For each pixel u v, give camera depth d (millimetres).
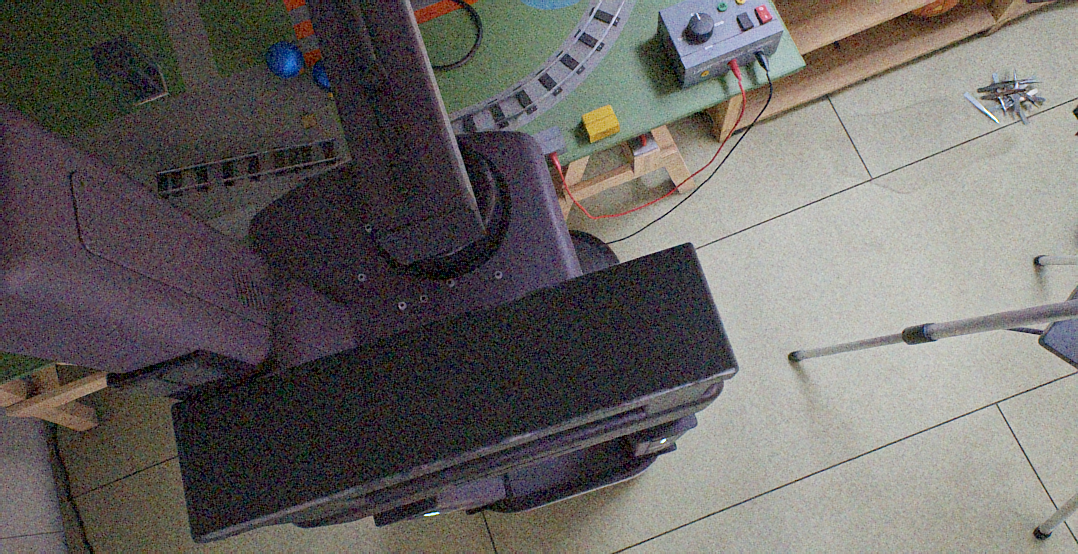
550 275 869
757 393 1942
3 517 1852
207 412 631
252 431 624
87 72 1417
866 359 1940
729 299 2005
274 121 1362
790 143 2093
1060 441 1859
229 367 598
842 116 2099
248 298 631
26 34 1445
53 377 1922
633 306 622
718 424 1932
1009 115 2060
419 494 853
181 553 1969
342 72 776
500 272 871
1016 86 2023
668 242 2055
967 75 2096
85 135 1386
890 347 1942
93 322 454
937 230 2003
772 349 1965
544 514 1915
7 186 401
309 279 892
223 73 1394
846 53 2066
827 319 1971
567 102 1324
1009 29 2117
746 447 1913
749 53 1278
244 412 628
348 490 607
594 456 1673
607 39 1346
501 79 1345
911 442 1884
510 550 1902
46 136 438
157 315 496
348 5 760
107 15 1442
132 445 2046
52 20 1448
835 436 1902
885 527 1844
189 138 1368
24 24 1450
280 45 1331
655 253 632
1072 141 2029
